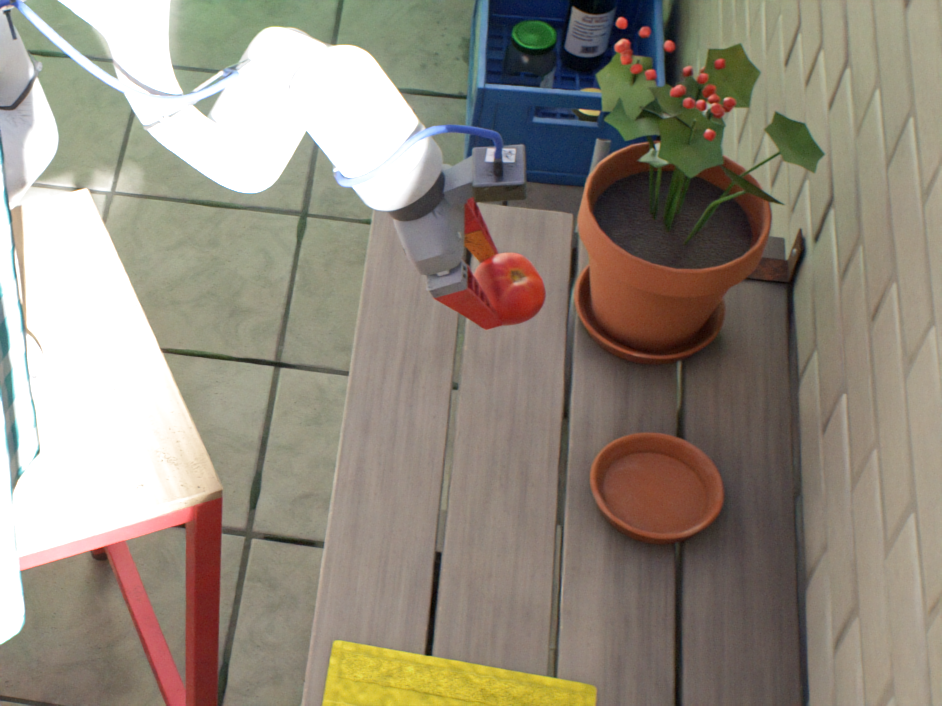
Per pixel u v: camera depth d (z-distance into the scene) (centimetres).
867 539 150.3
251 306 290.6
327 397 279.3
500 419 181.1
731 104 161.5
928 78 150.3
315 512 266.7
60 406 190.5
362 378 184.7
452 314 189.4
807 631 165.4
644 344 183.5
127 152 312.3
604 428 180.0
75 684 250.9
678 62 300.1
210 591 197.5
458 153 309.5
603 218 179.0
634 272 173.0
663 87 169.1
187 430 188.1
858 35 176.6
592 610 167.7
